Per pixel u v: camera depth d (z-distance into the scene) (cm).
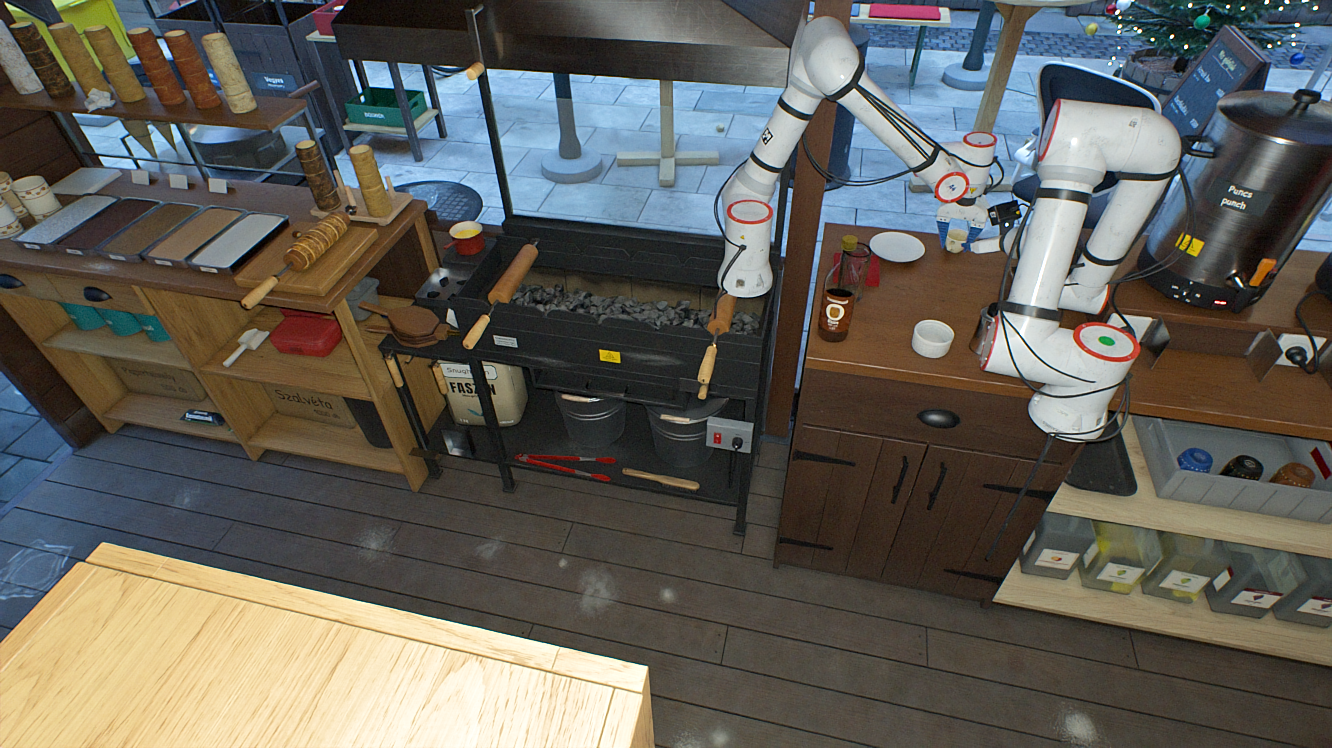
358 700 50.8
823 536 215.8
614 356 199.5
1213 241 149.7
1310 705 198.0
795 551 224.6
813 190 202.8
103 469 273.4
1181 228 154.5
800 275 223.4
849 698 202.8
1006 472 179.2
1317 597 198.1
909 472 187.7
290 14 452.3
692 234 214.8
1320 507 176.6
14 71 225.9
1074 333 138.7
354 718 49.8
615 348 197.3
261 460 274.5
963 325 174.5
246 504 259.3
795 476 199.8
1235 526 180.5
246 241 215.5
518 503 256.2
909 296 183.6
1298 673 204.6
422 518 252.6
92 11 577.8
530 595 229.2
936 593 225.7
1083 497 188.3
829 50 150.8
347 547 244.5
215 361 244.3
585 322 193.3
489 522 250.6
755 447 250.2
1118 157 130.4
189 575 59.0
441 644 54.0
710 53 129.2
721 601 225.9
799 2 143.2
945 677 206.5
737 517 237.7
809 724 197.9
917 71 546.2
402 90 425.9
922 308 179.8
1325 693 200.3
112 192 247.2
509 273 205.9
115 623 55.6
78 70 219.8
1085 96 278.4
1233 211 144.5
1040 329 138.0
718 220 182.5
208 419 271.4
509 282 203.4
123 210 231.0
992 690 203.4
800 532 217.2
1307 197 138.2
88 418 282.5
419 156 453.8
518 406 258.0
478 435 257.9
